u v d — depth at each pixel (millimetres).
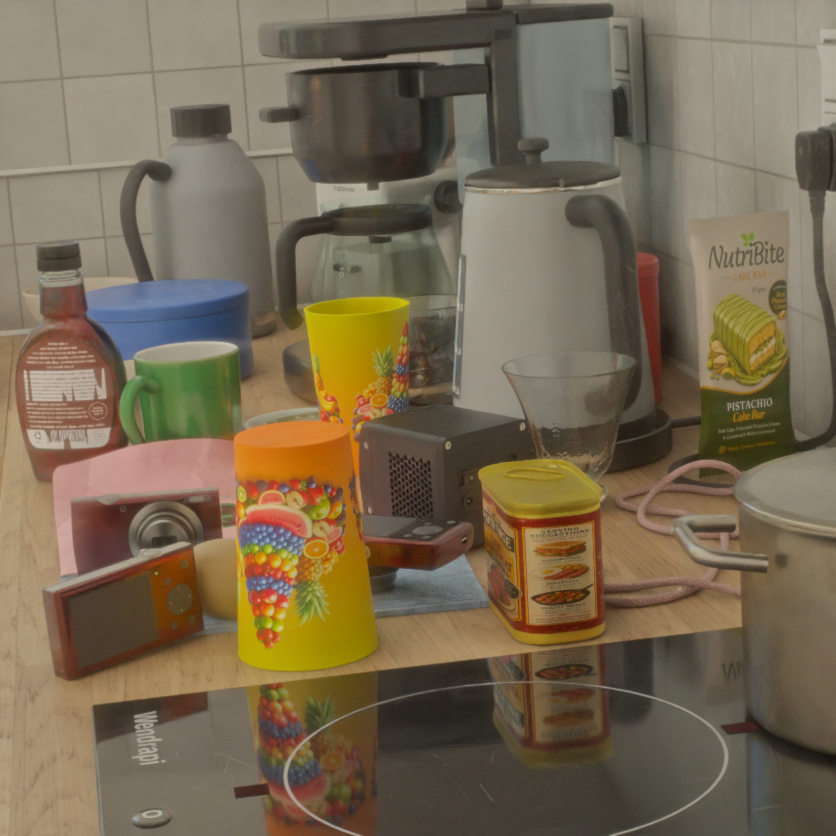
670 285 1901
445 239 2079
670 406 1738
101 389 1584
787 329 1484
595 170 1526
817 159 1403
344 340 1540
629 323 1457
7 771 1020
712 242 1464
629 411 1542
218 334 1928
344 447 1137
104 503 1308
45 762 1028
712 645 1119
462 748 996
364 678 1102
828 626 938
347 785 959
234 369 1590
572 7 1775
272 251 2345
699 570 1276
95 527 1310
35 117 2268
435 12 1843
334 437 1134
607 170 1531
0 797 987
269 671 1141
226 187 2142
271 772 981
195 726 1048
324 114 1773
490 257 1526
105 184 2296
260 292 2186
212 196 2138
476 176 1543
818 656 945
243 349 1961
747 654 999
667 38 1835
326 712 1056
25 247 2294
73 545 1312
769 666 974
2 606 1294
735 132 1677
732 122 1682
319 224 1813
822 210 1425
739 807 907
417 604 1231
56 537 1448
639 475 1516
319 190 2107
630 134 1932
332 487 1130
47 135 2274
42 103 2266
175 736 1036
